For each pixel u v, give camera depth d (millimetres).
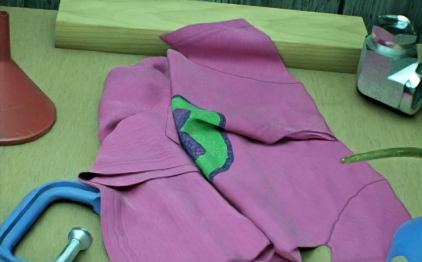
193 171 937
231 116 995
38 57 1114
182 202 891
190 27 1131
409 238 784
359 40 1168
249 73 1137
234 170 948
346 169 994
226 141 983
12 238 821
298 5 1300
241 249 855
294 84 1129
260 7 1211
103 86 1077
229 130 993
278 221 876
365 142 1046
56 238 851
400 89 1068
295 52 1152
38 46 1136
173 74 1067
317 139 1035
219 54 1144
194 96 1042
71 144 976
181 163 942
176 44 1134
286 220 898
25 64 1097
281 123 1041
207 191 916
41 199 871
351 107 1105
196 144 967
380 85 1082
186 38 1130
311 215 922
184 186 920
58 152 961
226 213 889
